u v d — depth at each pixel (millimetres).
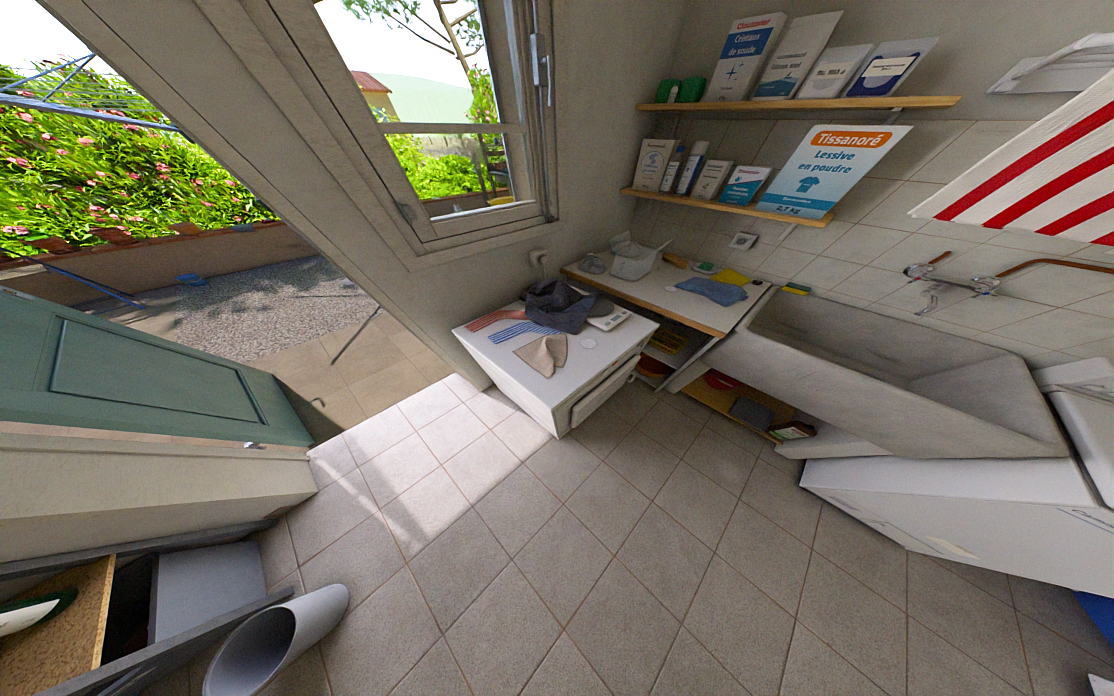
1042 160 365
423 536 978
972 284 706
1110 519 492
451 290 837
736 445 1276
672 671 745
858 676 742
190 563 766
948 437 649
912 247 765
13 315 767
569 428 1247
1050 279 651
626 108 816
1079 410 621
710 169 870
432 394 1488
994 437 584
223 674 630
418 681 725
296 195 453
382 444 1254
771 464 1206
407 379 1570
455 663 750
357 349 1769
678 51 796
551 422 844
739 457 1230
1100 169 345
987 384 749
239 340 1823
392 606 836
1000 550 696
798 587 884
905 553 960
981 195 417
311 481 1104
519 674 737
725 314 906
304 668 740
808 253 942
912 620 829
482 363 967
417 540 969
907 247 771
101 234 1985
